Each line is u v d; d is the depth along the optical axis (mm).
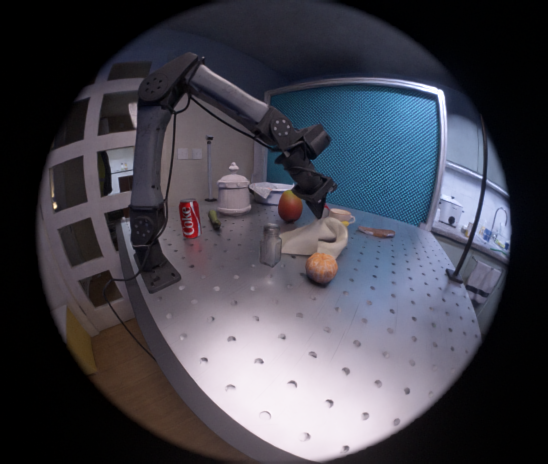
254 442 64
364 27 376
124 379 433
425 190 667
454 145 613
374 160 813
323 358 167
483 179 168
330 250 404
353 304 257
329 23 454
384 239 544
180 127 911
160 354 145
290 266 368
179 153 978
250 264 367
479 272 481
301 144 313
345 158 919
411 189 722
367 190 897
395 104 602
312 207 418
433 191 635
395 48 460
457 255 656
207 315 223
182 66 154
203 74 185
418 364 120
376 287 297
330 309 249
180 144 964
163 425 270
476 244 519
